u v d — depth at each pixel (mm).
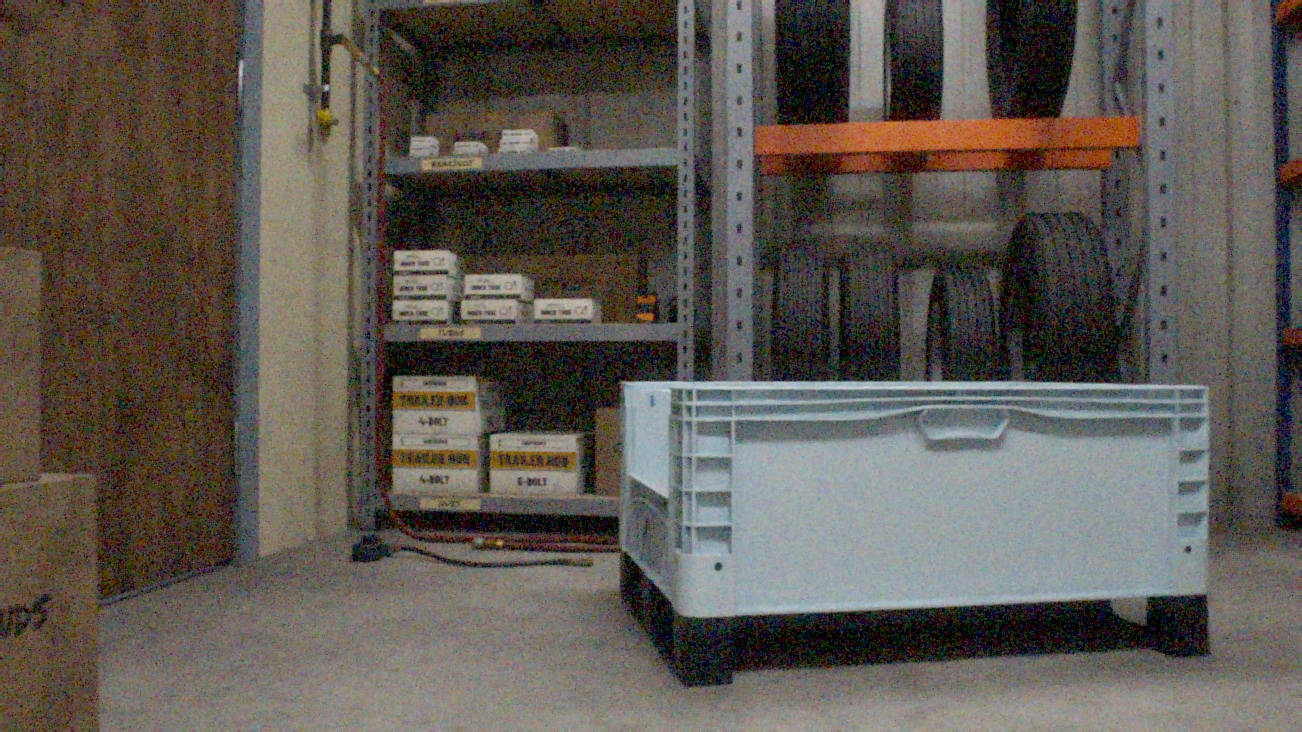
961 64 2941
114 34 1842
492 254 3163
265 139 2360
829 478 1458
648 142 3087
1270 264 2802
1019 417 1504
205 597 1927
